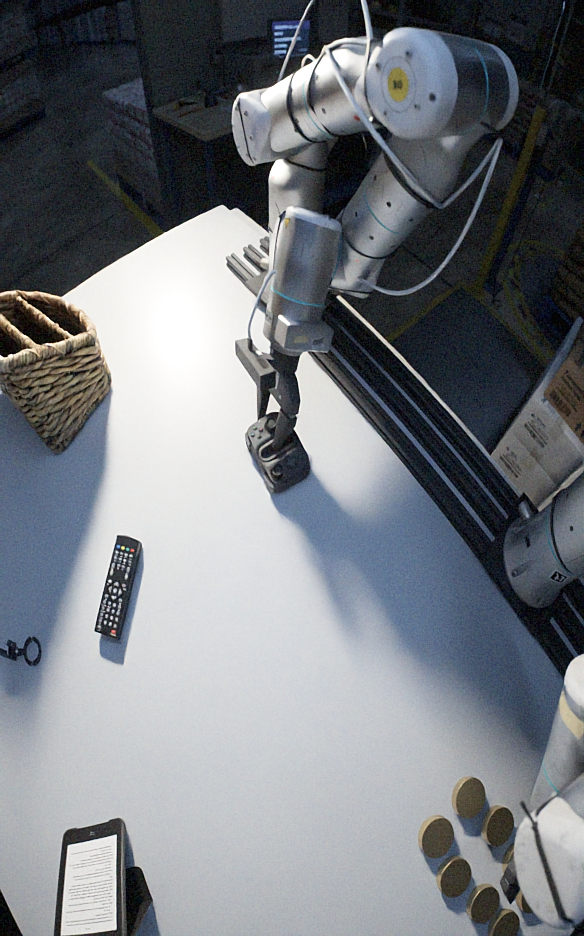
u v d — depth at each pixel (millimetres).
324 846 442
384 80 277
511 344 2158
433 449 719
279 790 483
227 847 439
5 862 372
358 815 463
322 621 601
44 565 623
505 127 3768
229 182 2505
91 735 501
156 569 633
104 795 459
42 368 595
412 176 347
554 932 314
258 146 541
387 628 595
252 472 719
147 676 553
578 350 1108
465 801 447
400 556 650
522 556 563
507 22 4899
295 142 499
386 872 418
